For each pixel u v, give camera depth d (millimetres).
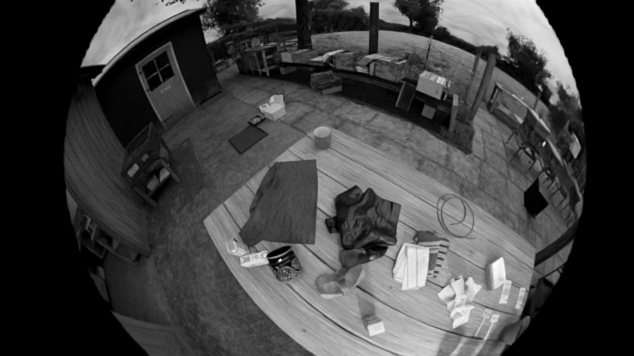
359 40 8779
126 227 687
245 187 658
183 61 2423
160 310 456
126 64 1034
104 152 619
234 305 791
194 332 467
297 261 395
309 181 663
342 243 463
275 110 2361
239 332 620
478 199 1239
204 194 1539
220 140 2210
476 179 1415
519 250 260
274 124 2343
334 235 507
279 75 4059
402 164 692
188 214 1349
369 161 717
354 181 651
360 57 2576
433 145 1849
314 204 591
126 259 543
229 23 13754
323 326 300
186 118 3068
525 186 1119
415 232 479
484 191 1286
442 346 153
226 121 2592
